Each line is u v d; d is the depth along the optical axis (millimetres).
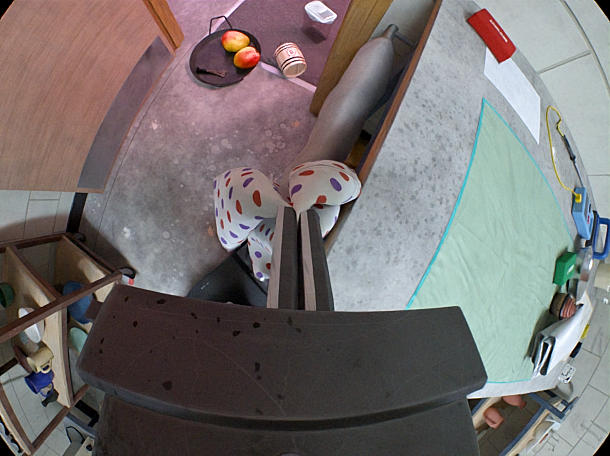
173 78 881
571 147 255
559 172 247
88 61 411
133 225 936
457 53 191
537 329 281
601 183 250
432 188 201
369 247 197
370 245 197
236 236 208
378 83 331
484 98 201
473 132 203
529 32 162
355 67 335
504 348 259
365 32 397
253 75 943
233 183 179
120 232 927
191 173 958
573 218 271
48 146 429
